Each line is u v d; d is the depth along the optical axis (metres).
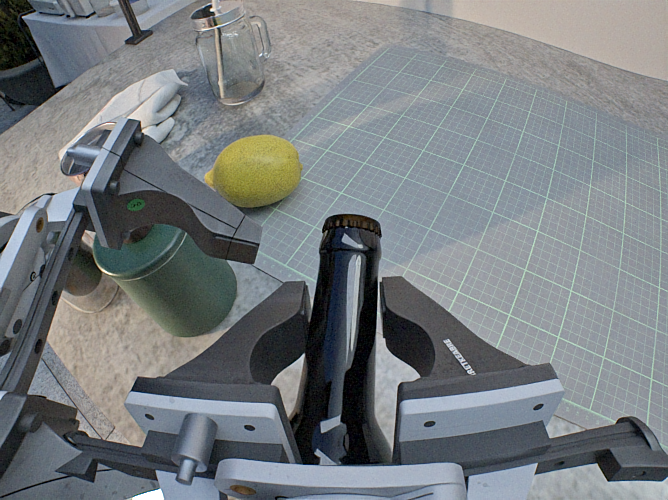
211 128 0.488
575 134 0.415
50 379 1.064
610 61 0.519
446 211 0.362
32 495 0.075
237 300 0.330
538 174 0.379
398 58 0.545
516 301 0.298
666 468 0.070
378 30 0.620
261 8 0.765
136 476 0.086
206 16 0.397
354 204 0.378
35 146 0.557
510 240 0.334
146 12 1.118
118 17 1.167
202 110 0.519
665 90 0.471
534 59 0.536
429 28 0.615
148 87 0.507
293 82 0.533
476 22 0.626
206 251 0.157
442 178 0.387
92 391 0.284
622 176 0.367
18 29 1.711
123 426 0.264
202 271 0.273
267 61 0.586
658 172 0.365
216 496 0.076
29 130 0.603
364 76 0.519
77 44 1.386
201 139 0.476
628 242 0.315
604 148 0.397
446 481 0.063
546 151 0.399
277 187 0.346
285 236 0.363
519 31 0.587
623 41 0.483
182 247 0.246
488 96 0.470
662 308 0.269
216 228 0.144
